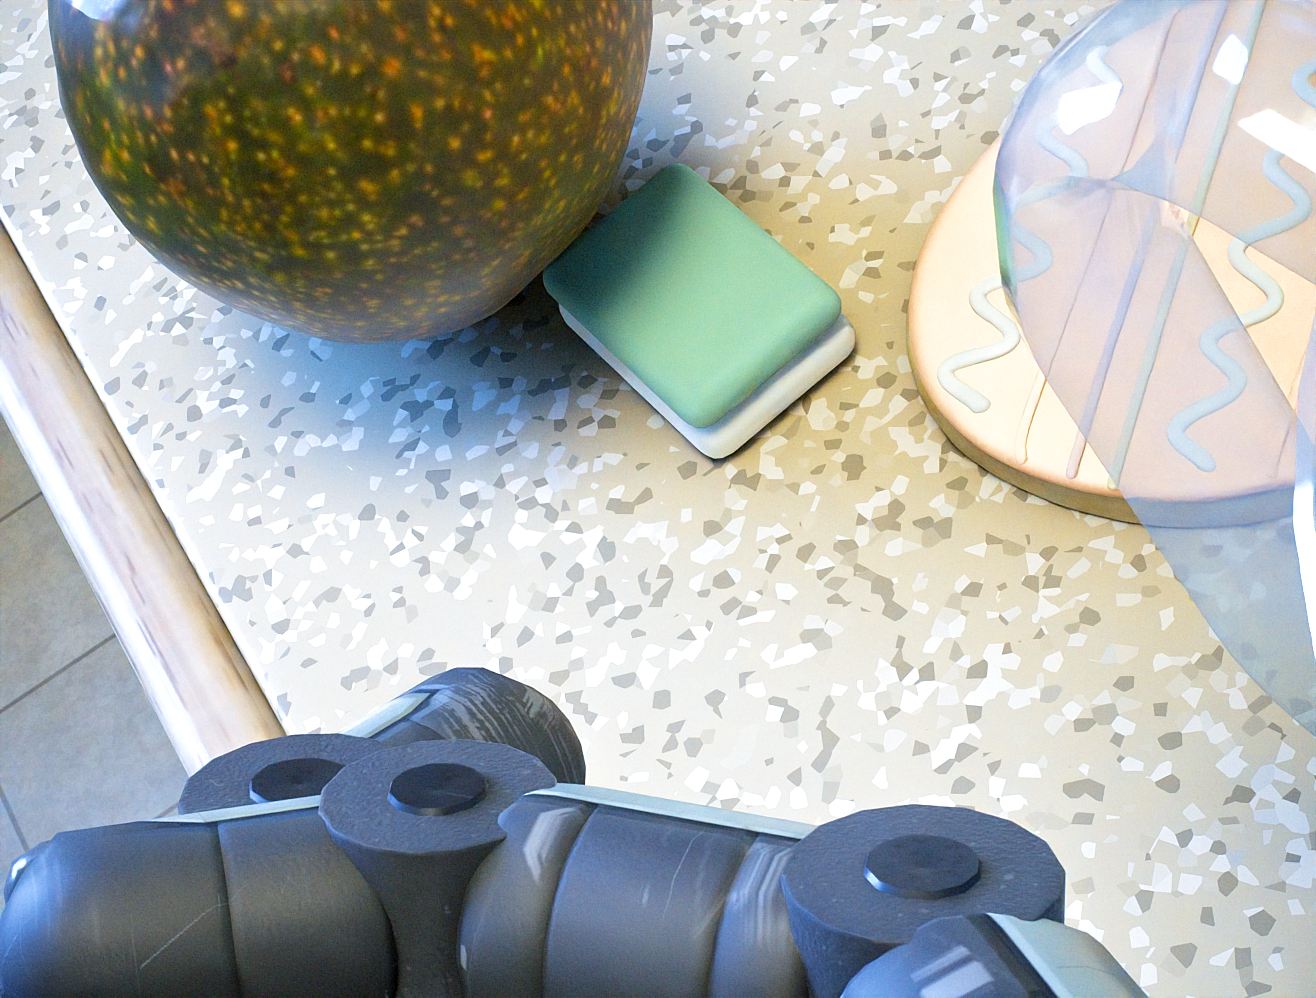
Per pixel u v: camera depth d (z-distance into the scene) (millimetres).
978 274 323
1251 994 272
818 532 319
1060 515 310
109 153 295
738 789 304
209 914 169
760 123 358
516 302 354
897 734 301
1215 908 278
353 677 329
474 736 210
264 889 170
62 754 1446
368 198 287
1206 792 285
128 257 382
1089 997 149
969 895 160
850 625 311
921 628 308
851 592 313
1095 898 283
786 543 320
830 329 327
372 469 347
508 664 323
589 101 299
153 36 281
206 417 361
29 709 1471
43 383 374
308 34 277
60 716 1461
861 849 165
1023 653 302
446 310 311
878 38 359
